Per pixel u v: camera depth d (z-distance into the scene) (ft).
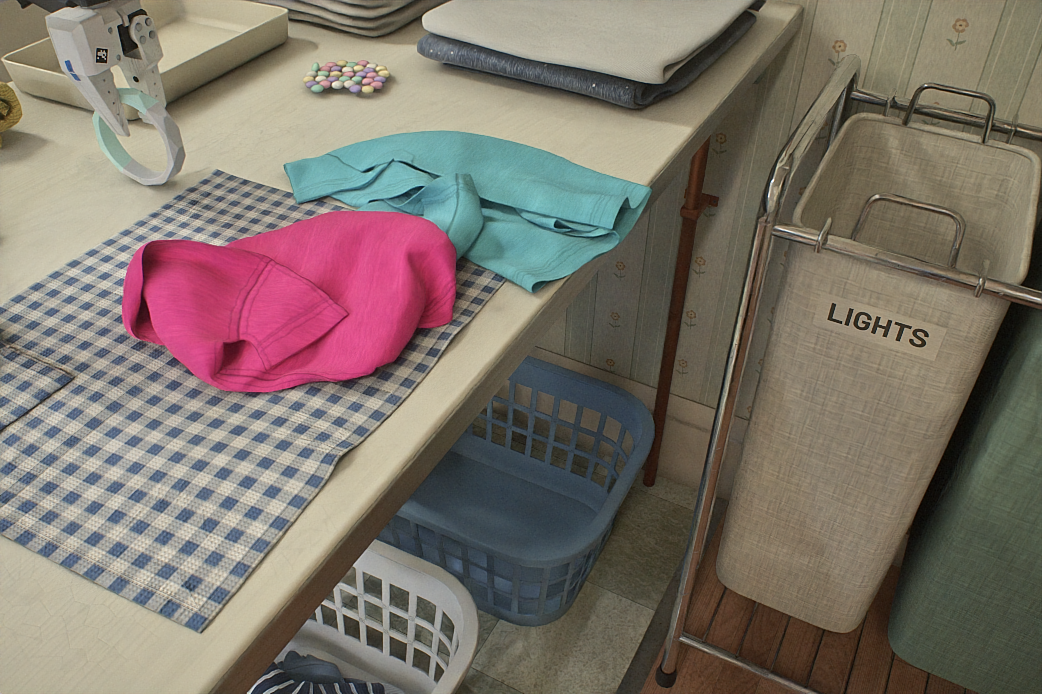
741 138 4.065
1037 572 3.101
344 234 2.018
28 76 2.734
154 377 1.772
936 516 3.380
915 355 2.847
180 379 1.769
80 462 1.591
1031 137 3.313
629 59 2.673
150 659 1.294
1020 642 3.310
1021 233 3.005
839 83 3.160
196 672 1.280
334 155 2.429
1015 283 2.602
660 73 2.644
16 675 1.268
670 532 5.138
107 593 1.380
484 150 2.403
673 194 4.400
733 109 4.005
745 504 3.602
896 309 2.787
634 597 4.791
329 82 2.833
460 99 2.821
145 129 2.628
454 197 2.110
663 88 2.788
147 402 1.716
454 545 5.024
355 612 4.687
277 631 1.377
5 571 1.407
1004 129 3.342
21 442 1.626
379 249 1.955
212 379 1.713
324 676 4.107
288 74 2.957
